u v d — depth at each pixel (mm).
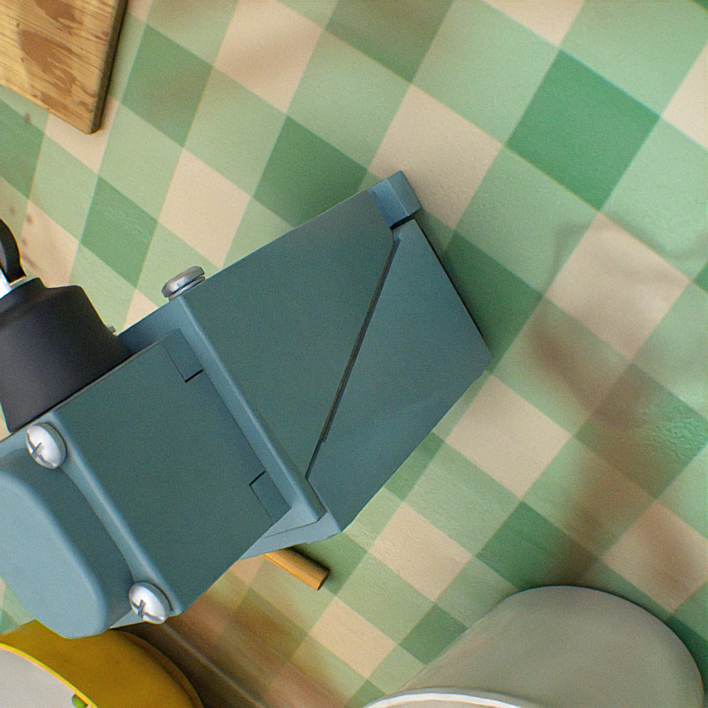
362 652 275
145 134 232
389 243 187
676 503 201
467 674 188
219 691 326
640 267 183
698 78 161
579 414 204
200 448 138
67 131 246
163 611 124
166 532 128
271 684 307
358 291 174
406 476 237
